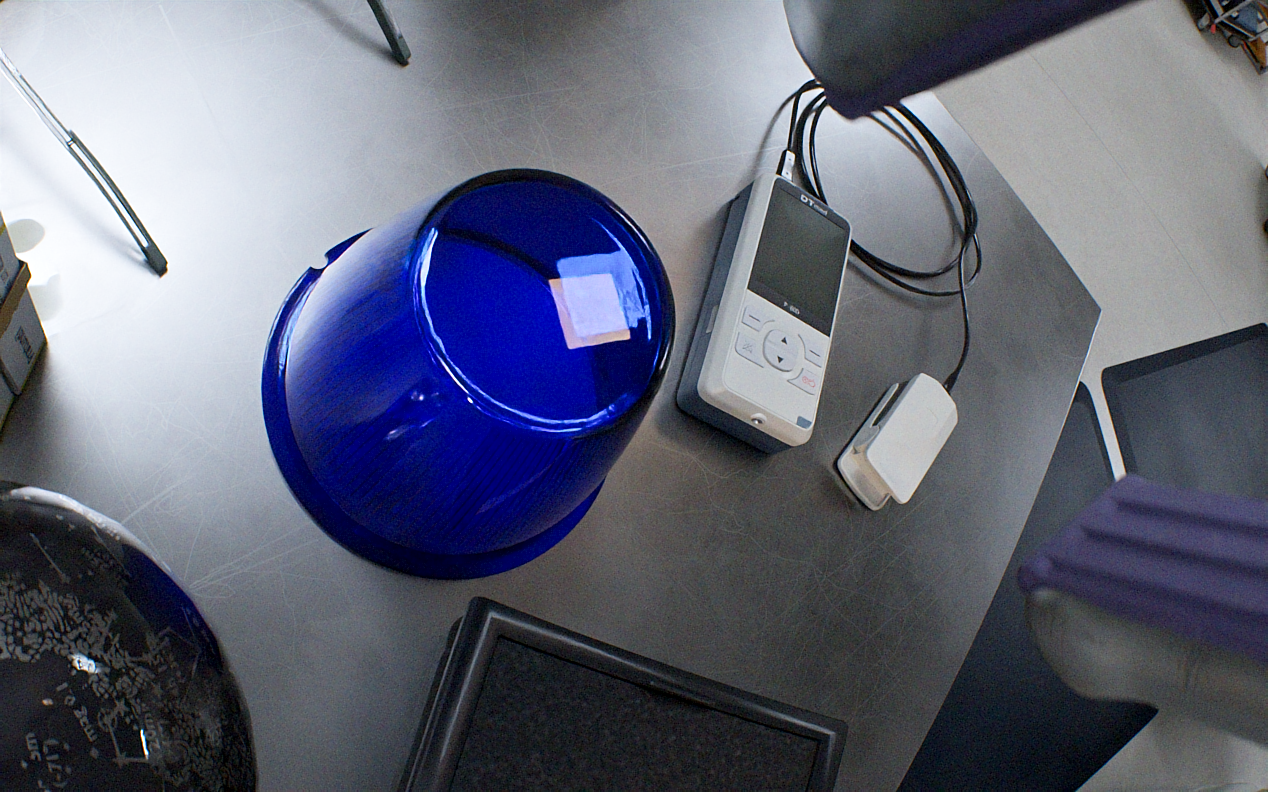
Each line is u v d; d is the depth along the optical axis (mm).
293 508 296
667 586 355
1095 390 2008
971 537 442
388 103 355
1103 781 1693
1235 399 2433
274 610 283
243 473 291
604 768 264
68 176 283
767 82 463
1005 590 1653
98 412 271
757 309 374
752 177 436
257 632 278
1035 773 1577
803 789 294
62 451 261
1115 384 2047
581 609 335
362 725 286
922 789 1434
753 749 290
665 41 437
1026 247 538
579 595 336
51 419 261
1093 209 2253
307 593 290
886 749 383
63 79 289
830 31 54
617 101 410
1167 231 2489
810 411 373
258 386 301
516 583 326
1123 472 1987
